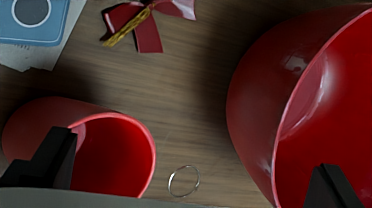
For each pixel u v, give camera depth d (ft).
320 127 2.661
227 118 2.216
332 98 2.670
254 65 2.063
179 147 2.267
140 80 2.055
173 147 2.247
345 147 2.628
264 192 2.044
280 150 2.560
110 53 1.946
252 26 2.305
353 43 2.541
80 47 1.870
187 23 2.104
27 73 1.787
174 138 2.236
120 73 1.995
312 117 2.660
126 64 1.998
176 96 2.178
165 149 2.226
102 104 1.989
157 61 2.075
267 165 1.913
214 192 2.468
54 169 0.513
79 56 1.878
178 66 2.140
